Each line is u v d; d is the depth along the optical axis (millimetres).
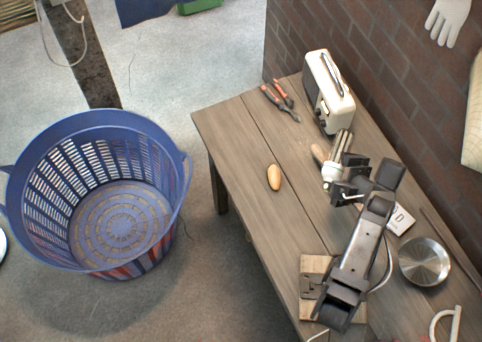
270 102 1696
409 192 1537
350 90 1722
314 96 1617
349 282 980
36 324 2096
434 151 1449
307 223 1488
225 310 2130
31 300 2145
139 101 2648
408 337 1330
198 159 2481
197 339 2072
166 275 2202
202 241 2278
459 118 1284
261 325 2100
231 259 2238
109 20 2926
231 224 2317
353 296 982
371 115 1727
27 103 2643
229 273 2207
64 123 2038
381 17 1439
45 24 2914
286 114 1673
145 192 2395
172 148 1994
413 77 1406
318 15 1808
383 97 1604
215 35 2869
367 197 1116
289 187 1545
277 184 1519
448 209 1495
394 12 1370
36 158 2016
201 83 2704
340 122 1552
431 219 1477
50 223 2317
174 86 2695
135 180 2414
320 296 988
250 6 2979
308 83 1642
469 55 1159
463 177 1364
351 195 1185
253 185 1548
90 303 2141
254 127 1649
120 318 2111
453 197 1446
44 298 2150
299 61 2142
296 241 1462
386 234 1474
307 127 1648
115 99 2120
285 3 2041
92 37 1775
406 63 1412
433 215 1501
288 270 1420
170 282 2187
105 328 2091
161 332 2085
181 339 2071
